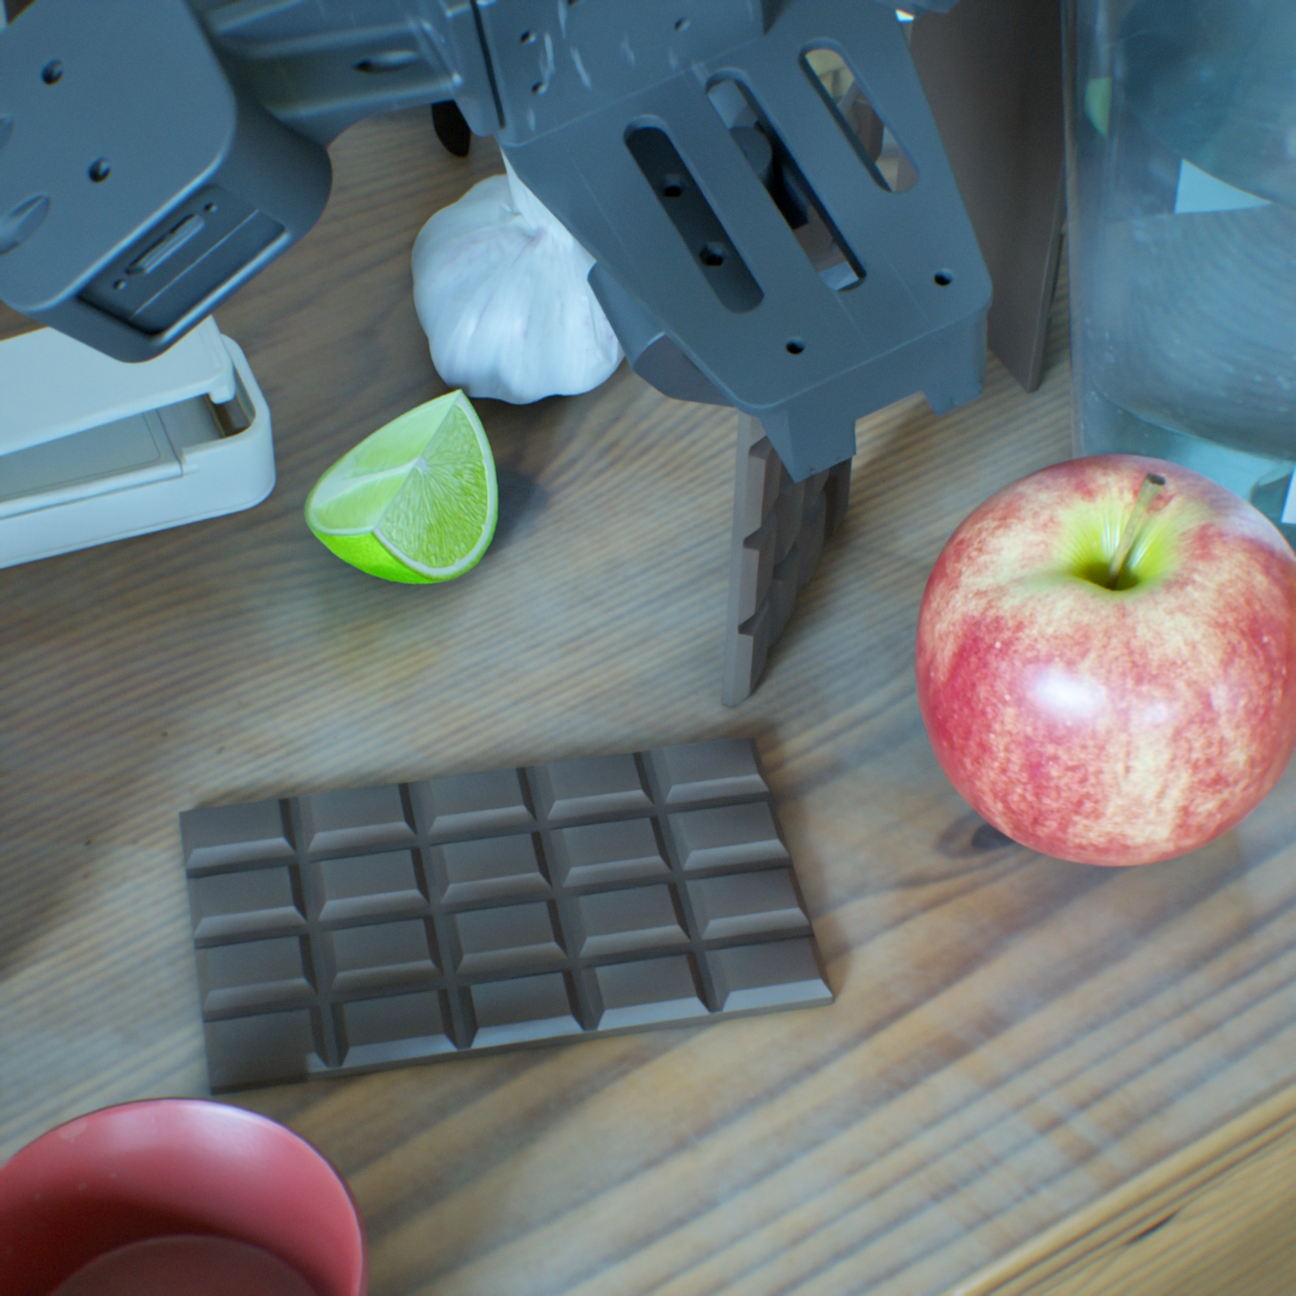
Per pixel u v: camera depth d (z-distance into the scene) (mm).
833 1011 557
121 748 601
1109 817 548
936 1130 538
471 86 427
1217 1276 640
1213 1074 549
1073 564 552
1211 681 534
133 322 426
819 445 434
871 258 428
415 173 747
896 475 668
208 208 413
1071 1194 529
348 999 553
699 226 451
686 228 451
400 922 563
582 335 658
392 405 681
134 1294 505
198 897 566
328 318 704
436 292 660
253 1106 538
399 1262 515
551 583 640
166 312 427
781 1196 527
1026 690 538
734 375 421
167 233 415
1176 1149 538
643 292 429
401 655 623
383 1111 538
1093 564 554
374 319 704
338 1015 548
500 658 623
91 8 420
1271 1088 548
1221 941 572
